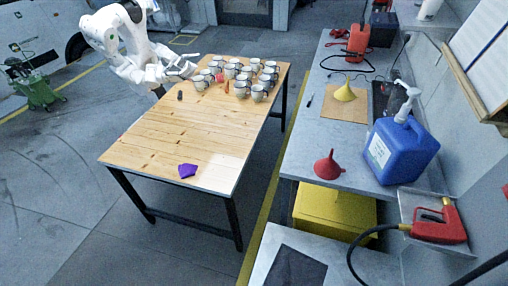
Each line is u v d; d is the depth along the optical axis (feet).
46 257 5.515
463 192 2.491
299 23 15.703
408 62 4.909
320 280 3.487
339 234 4.384
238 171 3.918
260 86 5.203
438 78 3.537
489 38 2.337
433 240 2.221
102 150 7.909
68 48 12.760
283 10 14.043
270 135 8.122
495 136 2.214
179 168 3.981
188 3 15.456
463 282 2.032
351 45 5.162
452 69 2.694
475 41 2.522
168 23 15.904
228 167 3.986
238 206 6.242
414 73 4.554
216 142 4.421
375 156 3.084
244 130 4.629
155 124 4.862
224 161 4.083
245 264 5.217
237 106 5.194
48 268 5.344
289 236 3.973
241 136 4.511
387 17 5.857
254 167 7.155
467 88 2.343
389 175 2.888
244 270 5.132
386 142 2.816
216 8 15.208
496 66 2.137
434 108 3.472
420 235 2.201
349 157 3.439
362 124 3.937
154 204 6.376
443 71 3.430
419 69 4.344
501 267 1.847
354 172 3.245
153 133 4.667
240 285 4.931
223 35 14.624
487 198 2.092
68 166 7.462
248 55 12.563
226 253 5.401
